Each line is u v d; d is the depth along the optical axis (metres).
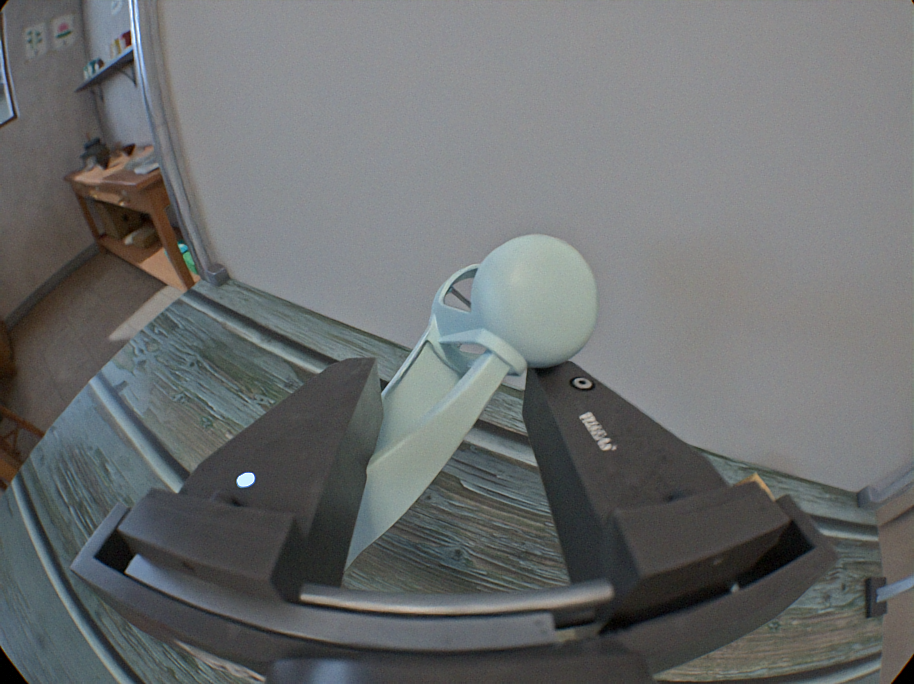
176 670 0.128
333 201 0.312
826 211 0.142
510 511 0.285
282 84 0.239
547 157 0.215
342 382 0.099
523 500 0.294
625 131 0.182
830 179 0.128
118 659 0.108
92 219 1.701
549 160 0.216
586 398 0.091
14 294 1.177
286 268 0.414
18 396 0.890
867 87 0.075
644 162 0.190
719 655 0.165
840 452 0.241
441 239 0.296
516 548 0.260
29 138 0.919
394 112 0.231
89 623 0.117
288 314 0.444
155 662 0.125
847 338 0.178
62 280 1.630
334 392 0.093
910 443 0.172
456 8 0.163
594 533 0.054
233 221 0.396
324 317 0.445
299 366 0.383
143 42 0.206
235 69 0.239
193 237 0.421
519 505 0.290
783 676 0.122
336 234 0.340
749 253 0.191
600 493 0.059
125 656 0.114
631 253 0.236
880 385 0.175
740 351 0.242
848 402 0.206
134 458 0.260
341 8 0.180
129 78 1.123
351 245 0.342
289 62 0.222
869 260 0.136
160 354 0.367
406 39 0.188
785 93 0.115
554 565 0.249
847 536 0.215
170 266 1.538
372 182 0.282
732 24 0.106
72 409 0.274
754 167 0.155
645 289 0.249
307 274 0.404
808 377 0.219
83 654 0.089
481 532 0.270
